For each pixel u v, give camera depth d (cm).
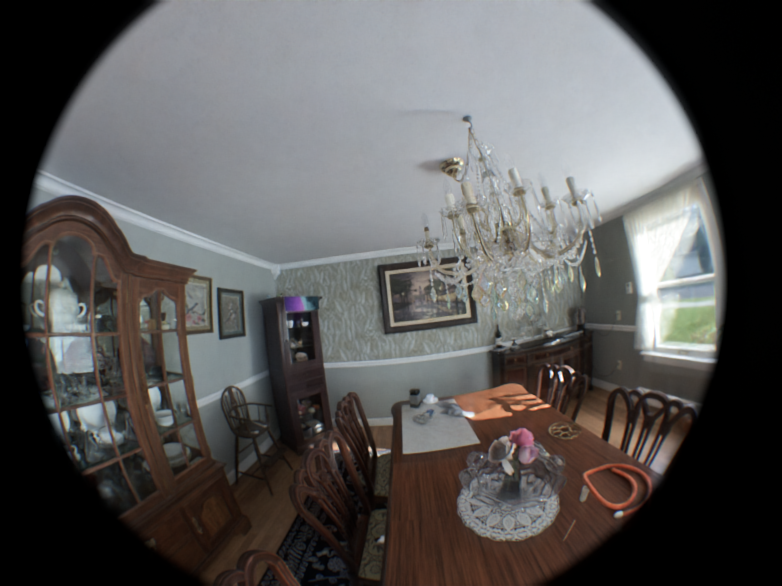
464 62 49.6
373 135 86.7
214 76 42.8
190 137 63.5
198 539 49.1
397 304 281.9
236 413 162.5
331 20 35.2
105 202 73.6
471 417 124.9
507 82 55.0
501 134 84.6
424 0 29.9
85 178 50.9
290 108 65.3
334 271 297.2
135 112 39.9
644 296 134.4
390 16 35.2
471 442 96.9
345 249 265.1
